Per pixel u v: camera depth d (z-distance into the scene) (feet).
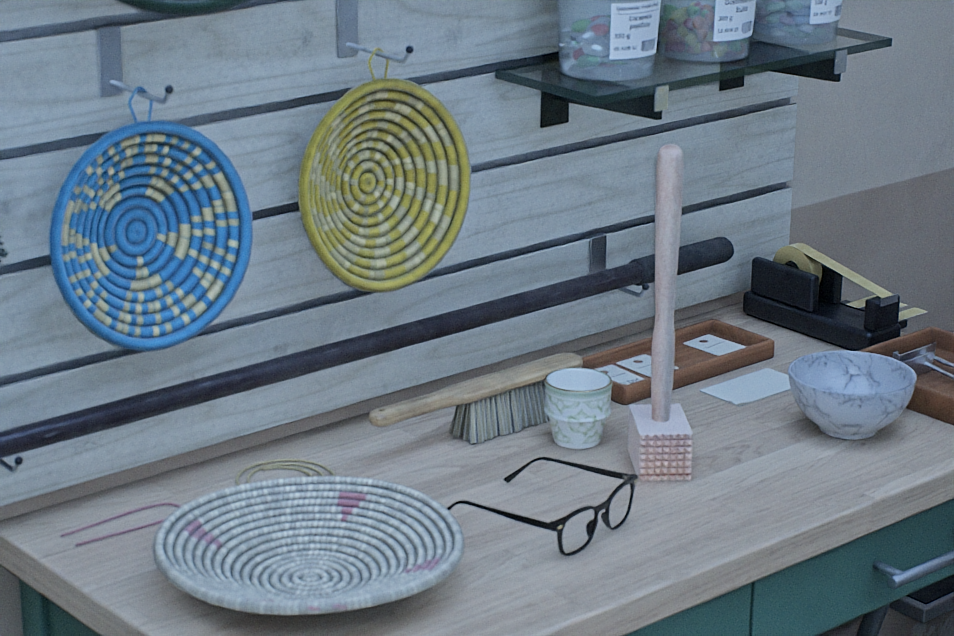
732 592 6.550
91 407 6.480
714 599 6.501
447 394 7.101
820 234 8.886
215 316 6.551
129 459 6.792
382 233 7.038
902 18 8.869
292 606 5.708
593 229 7.952
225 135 6.713
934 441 7.239
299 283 7.059
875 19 8.756
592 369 7.243
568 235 7.824
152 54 6.462
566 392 7.057
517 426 7.286
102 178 6.286
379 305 7.312
